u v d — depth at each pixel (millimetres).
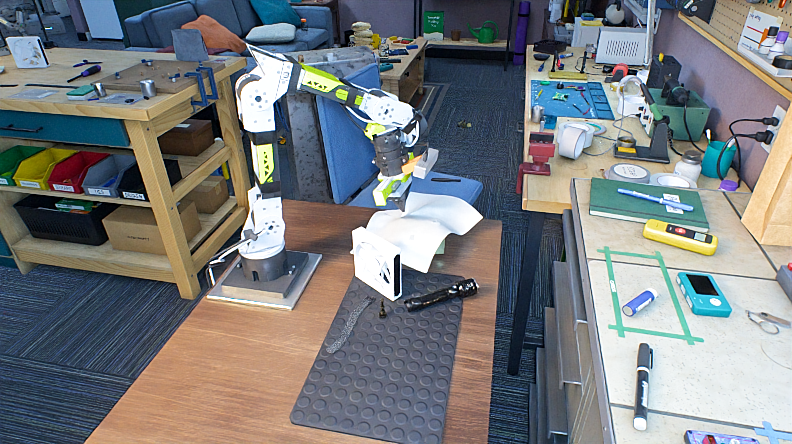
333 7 5207
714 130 1680
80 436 1580
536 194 1355
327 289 1054
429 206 1205
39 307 2094
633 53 2393
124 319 2029
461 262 1130
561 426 970
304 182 2499
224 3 4177
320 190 2553
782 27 1275
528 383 1742
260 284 1030
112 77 1881
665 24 2367
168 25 3527
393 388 830
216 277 2256
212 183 2429
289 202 1366
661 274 819
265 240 1002
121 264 2114
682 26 2121
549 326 1201
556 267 1161
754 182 1378
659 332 707
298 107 2296
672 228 894
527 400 1682
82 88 1749
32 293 2171
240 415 793
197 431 770
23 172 2024
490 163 3236
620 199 1005
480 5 5154
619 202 995
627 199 1005
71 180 2046
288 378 855
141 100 1708
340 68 2271
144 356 1860
